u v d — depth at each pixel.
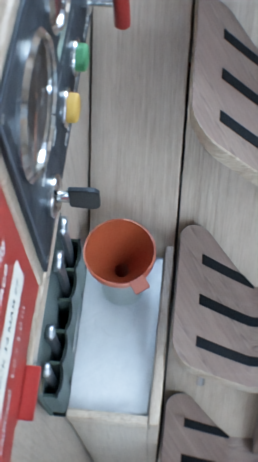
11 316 0.416
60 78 0.556
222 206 1.067
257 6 0.919
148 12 0.939
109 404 1.031
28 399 0.460
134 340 1.071
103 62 0.979
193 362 0.995
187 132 1.016
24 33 0.425
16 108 0.421
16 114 0.422
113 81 0.990
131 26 0.950
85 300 1.100
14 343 0.431
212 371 1.019
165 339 1.048
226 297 1.081
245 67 0.914
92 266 1.003
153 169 1.049
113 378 1.047
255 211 1.065
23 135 0.428
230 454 1.279
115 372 1.051
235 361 1.058
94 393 1.038
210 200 1.064
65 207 0.882
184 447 1.212
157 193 1.067
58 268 0.767
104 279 0.997
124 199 1.078
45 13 0.477
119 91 0.997
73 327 0.851
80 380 1.047
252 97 0.905
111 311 1.091
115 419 1.000
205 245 1.075
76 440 1.182
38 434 0.814
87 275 1.117
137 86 0.990
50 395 0.782
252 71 0.923
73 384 1.045
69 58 0.588
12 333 0.422
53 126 0.515
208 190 1.056
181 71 0.973
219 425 1.282
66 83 0.585
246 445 1.285
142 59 0.971
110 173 1.060
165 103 0.998
